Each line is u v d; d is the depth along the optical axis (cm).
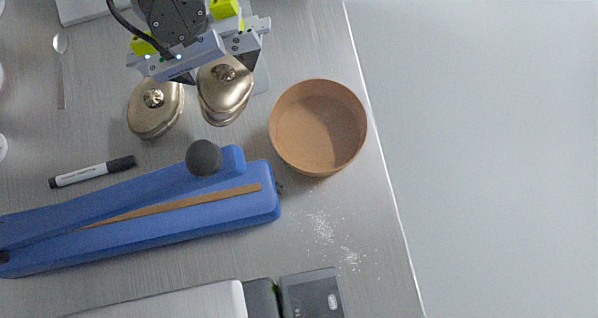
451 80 190.9
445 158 184.5
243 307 77.8
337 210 91.9
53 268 88.3
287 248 90.5
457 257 176.8
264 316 82.0
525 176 182.8
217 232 89.7
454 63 192.3
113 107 96.4
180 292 78.2
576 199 180.9
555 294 173.9
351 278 89.3
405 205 180.9
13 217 84.6
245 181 85.6
